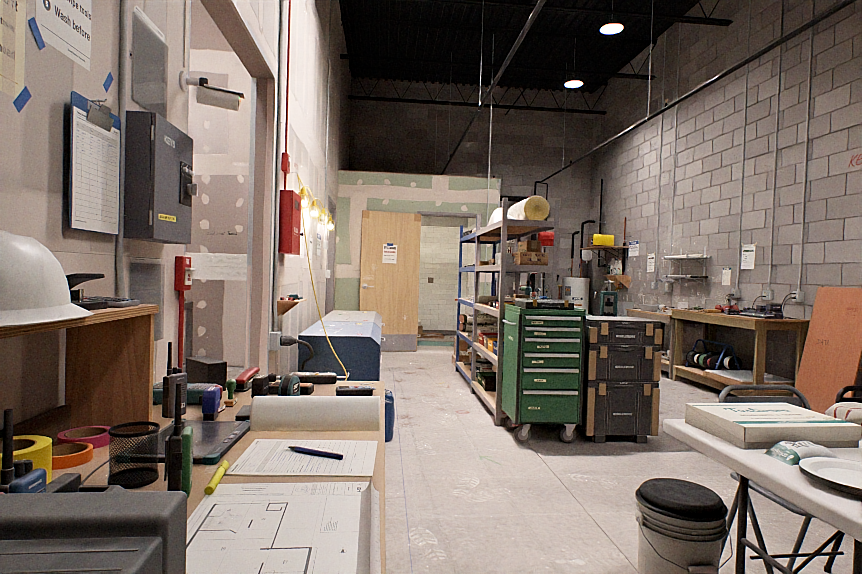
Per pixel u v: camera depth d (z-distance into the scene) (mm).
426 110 10532
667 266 7832
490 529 2531
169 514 469
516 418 3801
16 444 953
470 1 6201
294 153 4285
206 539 771
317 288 6048
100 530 451
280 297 3689
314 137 5426
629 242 9065
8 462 637
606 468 3405
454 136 10595
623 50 8322
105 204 1381
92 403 1253
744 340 6121
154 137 1518
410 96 10497
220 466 1015
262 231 3503
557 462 3488
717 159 6722
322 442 1219
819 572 2241
